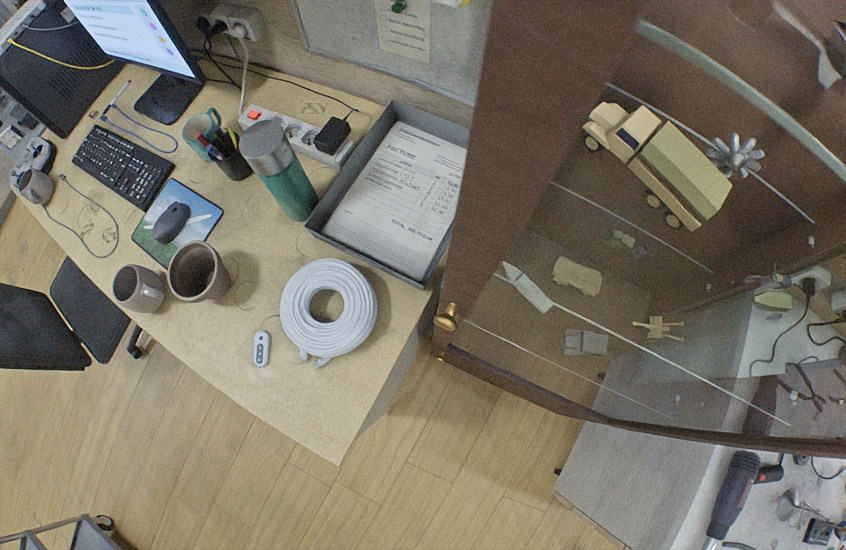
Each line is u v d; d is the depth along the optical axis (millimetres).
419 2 508
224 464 1255
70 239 722
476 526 1214
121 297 616
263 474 1253
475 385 1369
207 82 853
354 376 654
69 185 765
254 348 652
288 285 643
